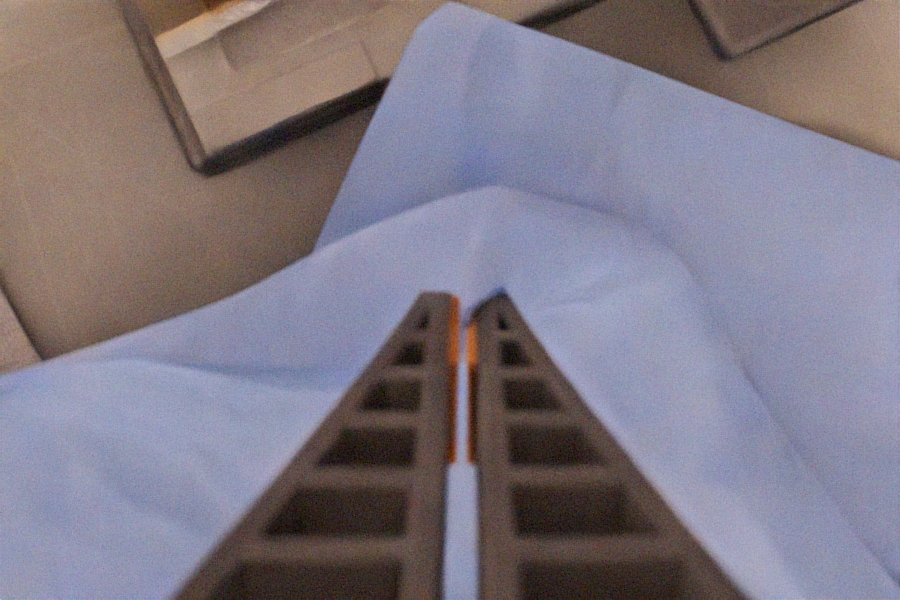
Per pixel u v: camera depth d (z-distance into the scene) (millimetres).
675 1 261
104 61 247
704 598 82
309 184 246
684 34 260
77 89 246
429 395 117
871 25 264
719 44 231
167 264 241
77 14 249
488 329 137
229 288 241
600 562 86
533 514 99
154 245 241
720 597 81
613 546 88
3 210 240
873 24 265
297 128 235
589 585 87
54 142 243
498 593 81
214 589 82
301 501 98
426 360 127
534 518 99
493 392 118
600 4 260
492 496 95
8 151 242
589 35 258
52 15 248
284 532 95
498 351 130
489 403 115
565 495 98
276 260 243
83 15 249
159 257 241
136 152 244
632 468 101
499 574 83
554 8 247
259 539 88
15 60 246
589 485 98
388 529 98
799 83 260
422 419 111
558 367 125
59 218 240
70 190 242
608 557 86
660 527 91
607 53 258
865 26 264
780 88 260
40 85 245
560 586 87
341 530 98
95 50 248
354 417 111
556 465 111
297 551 86
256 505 93
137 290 239
